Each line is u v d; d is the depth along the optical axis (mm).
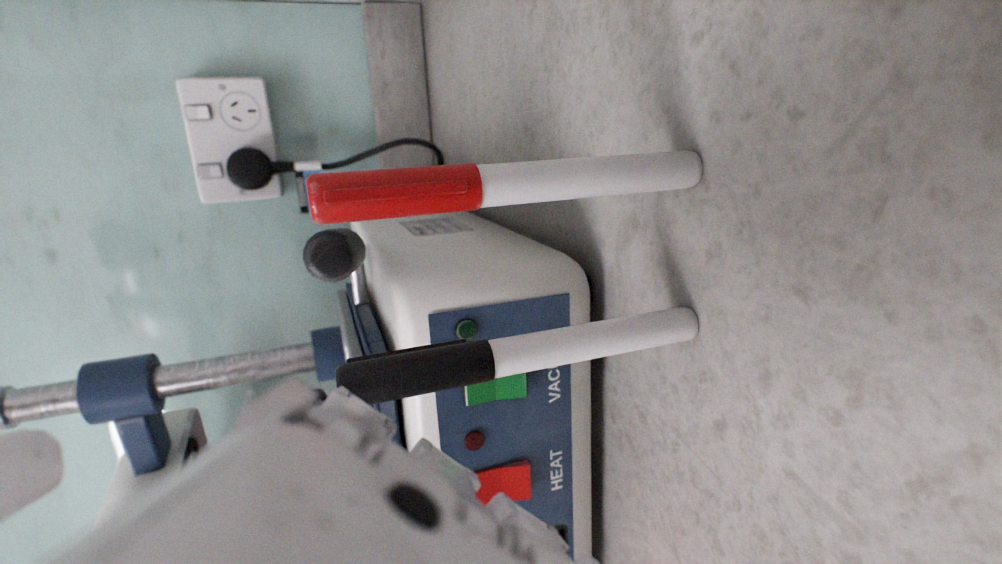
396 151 595
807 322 164
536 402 276
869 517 154
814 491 170
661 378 242
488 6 383
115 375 429
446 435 263
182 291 573
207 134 525
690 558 241
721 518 216
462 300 251
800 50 153
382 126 584
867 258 143
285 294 609
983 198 117
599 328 200
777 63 161
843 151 145
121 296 556
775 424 182
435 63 548
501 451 276
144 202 542
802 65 153
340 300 387
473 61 432
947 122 121
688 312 213
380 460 57
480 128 439
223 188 541
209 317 588
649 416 256
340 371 172
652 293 239
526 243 312
